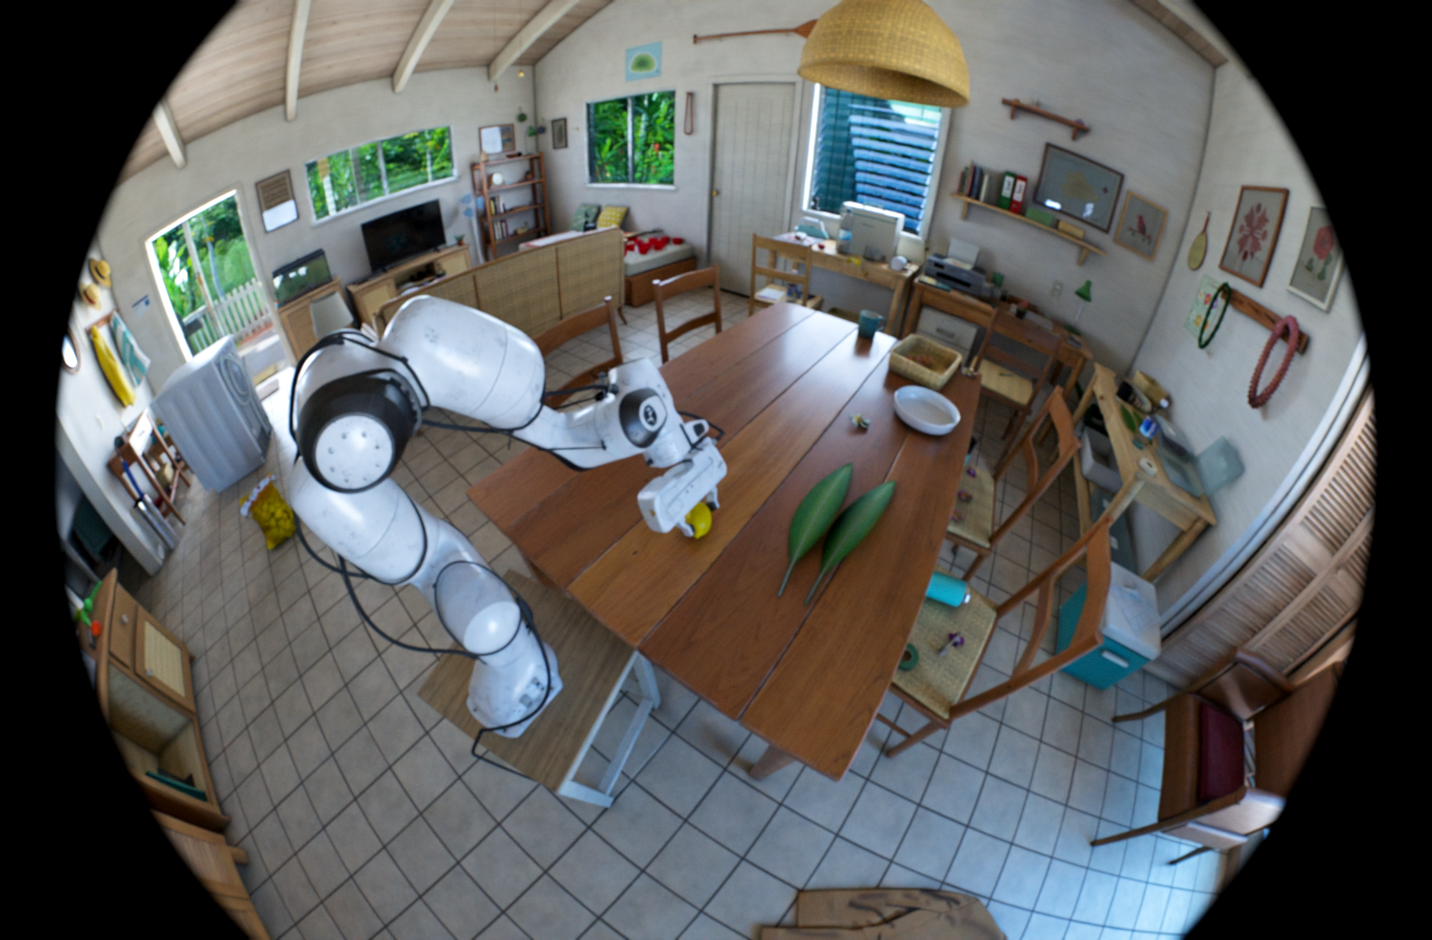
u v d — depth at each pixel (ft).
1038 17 3.718
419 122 9.433
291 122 5.637
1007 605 3.096
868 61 1.798
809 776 3.417
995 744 3.453
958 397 4.138
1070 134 5.058
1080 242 5.882
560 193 14.771
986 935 1.782
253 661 3.188
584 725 2.230
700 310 11.804
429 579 1.574
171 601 3.143
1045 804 2.765
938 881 2.412
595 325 4.421
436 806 2.755
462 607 1.488
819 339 4.929
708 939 2.161
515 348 1.291
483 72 10.044
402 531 1.252
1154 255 5.117
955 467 3.245
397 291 11.412
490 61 9.728
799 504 2.874
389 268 11.386
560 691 2.380
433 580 1.565
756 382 4.063
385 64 6.652
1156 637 3.007
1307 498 1.359
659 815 3.092
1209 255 3.469
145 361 4.018
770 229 11.126
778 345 4.721
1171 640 3.231
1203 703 2.033
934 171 7.413
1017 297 7.862
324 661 3.591
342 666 3.621
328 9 2.970
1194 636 2.945
